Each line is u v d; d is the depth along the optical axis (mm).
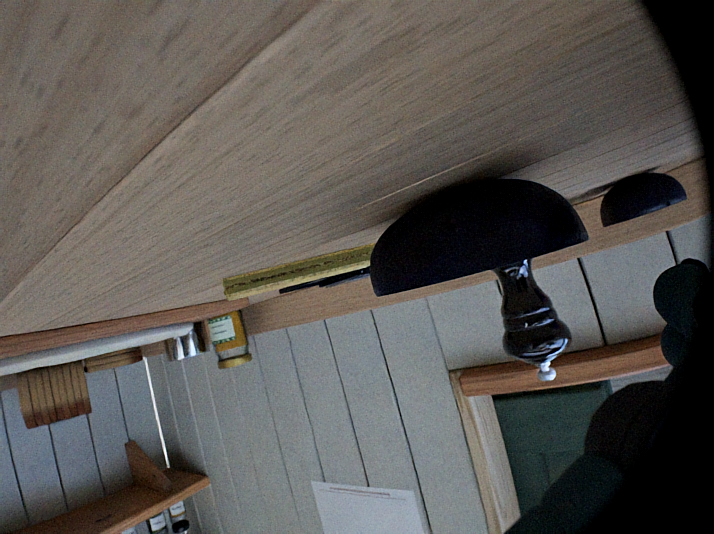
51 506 758
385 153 89
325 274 250
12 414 775
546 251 108
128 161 61
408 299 532
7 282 115
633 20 52
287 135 67
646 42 59
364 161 91
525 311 302
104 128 51
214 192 86
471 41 51
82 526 690
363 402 598
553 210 111
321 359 653
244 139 64
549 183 199
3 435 746
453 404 503
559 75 68
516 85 69
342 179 100
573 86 75
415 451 538
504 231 113
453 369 505
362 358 599
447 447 506
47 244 90
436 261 128
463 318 497
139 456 889
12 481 722
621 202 272
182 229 108
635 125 120
